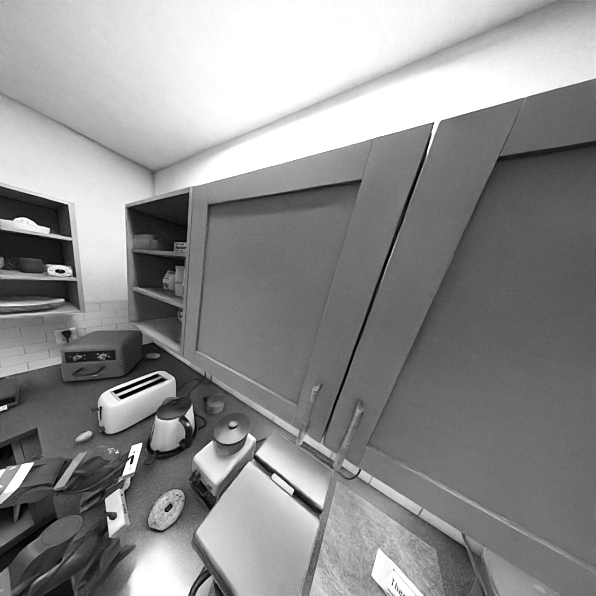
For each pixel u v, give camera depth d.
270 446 0.463
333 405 0.312
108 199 1.024
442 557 0.471
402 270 0.234
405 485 0.264
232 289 0.426
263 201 0.348
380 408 0.270
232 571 0.264
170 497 0.509
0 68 0.594
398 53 0.428
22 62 0.565
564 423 0.183
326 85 0.518
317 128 0.580
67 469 0.415
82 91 0.640
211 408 0.818
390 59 0.441
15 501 0.359
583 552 0.186
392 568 0.414
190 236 0.480
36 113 0.766
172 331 0.762
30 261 0.794
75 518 0.340
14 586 0.266
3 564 0.731
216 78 0.538
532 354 0.188
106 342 0.946
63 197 0.892
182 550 0.427
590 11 0.312
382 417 0.278
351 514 0.535
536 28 0.342
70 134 0.852
